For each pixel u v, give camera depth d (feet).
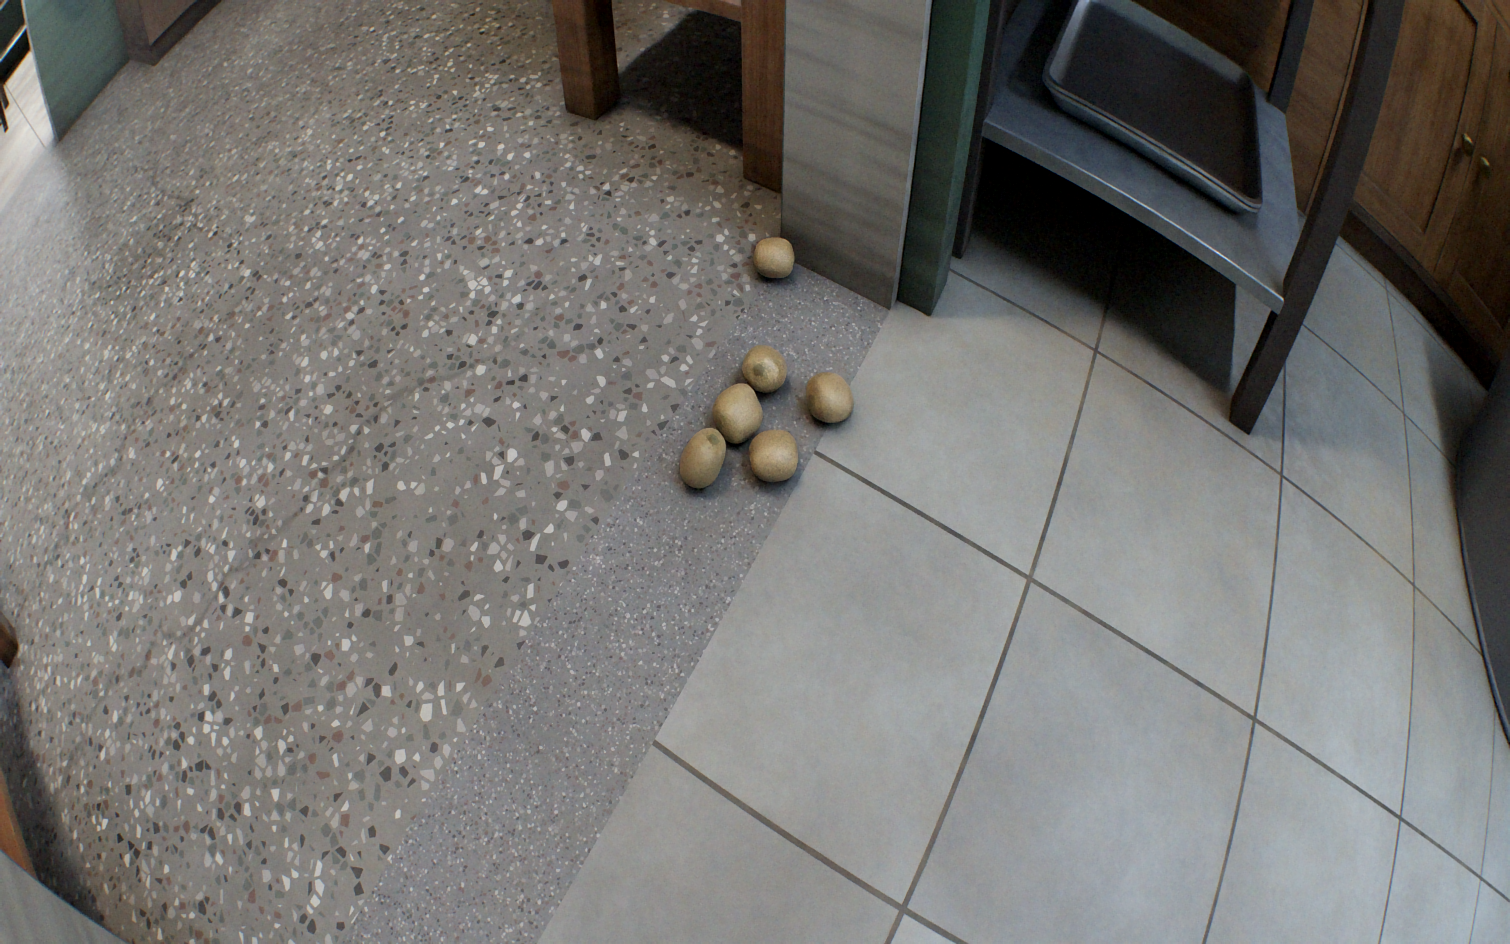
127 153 4.368
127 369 3.107
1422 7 2.057
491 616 2.442
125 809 2.014
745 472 2.689
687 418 2.805
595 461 2.724
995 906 1.963
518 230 3.341
